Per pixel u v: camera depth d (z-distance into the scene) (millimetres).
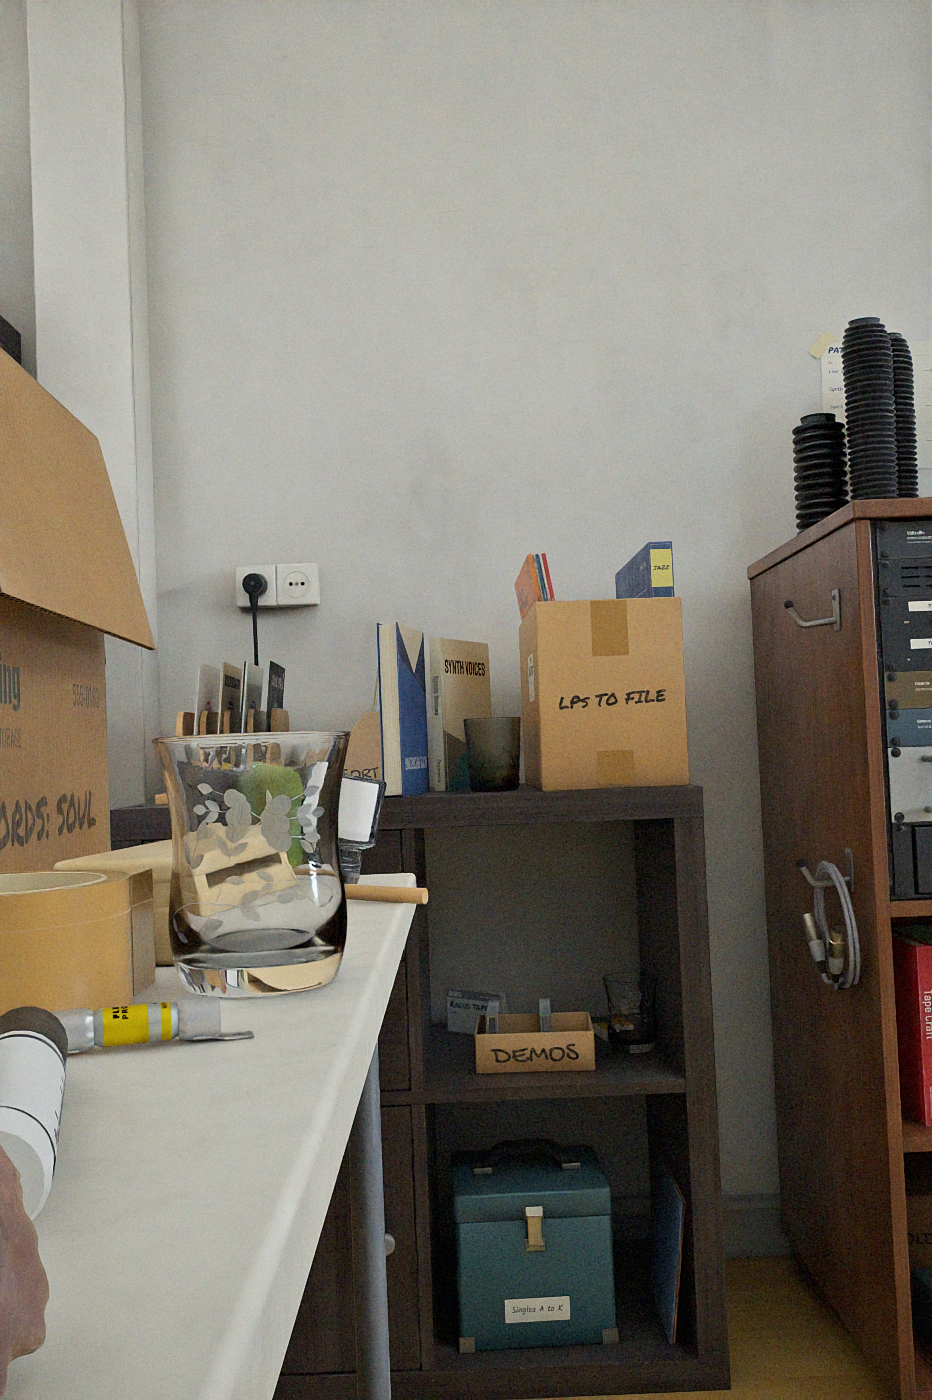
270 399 2045
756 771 2026
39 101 1951
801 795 1750
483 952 2012
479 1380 1584
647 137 2066
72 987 441
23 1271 188
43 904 435
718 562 2039
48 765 774
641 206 2061
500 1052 1670
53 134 1950
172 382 2045
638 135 2066
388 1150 1598
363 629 2032
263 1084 352
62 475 780
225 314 2050
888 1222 1449
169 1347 198
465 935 2013
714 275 2057
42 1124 260
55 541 714
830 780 1609
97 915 452
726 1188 2000
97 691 896
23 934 431
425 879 1962
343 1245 1593
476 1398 1584
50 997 435
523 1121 2002
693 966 1607
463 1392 1584
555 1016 1788
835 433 1884
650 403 2049
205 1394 183
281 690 1891
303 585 1999
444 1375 1584
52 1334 204
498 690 2029
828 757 1613
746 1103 2005
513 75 2069
